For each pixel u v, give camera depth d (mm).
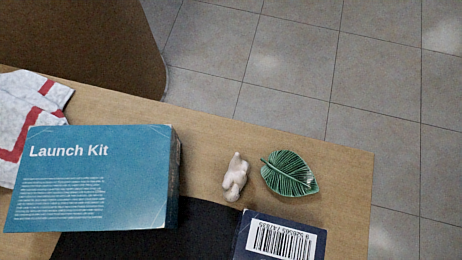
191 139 566
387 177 1234
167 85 1352
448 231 1162
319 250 362
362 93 1376
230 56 1432
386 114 1340
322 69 1418
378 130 1311
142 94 1136
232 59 1426
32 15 600
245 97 1354
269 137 571
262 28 1498
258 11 1537
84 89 599
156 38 1460
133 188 422
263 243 363
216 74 1394
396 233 1154
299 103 1349
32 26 620
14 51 663
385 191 1213
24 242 494
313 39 1481
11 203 411
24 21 602
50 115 536
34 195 415
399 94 1379
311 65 1425
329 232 511
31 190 417
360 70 1421
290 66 1420
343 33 1499
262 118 1318
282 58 1436
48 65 740
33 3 581
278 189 523
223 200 526
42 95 577
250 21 1512
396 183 1226
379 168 1248
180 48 1443
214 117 584
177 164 506
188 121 579
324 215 521
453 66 1443
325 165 554
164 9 1528
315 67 1422
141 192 420
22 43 648
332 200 531
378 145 1285
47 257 486
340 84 1390
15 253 487
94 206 411
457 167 1258
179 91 1357
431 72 1427
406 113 1344
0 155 515
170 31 1479
